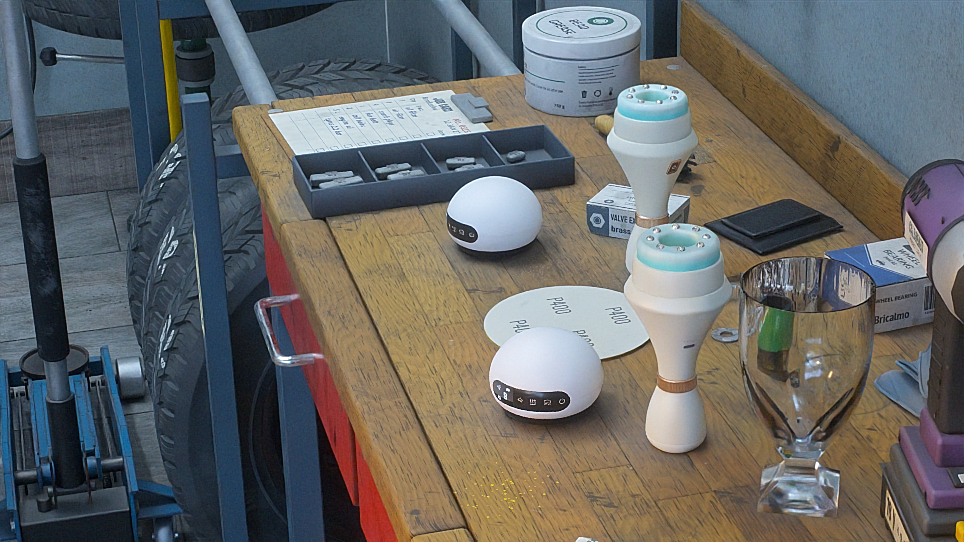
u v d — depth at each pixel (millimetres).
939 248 1285
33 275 2755
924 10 1795
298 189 2046
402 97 2287
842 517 1463
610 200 1931
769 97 2130
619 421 1601
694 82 2317
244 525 2539
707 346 1715
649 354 1704
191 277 2567
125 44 3350
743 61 2192
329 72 2897
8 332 3728
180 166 2845
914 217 1344
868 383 1647
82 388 3296
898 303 1723
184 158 2863
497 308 1786
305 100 2299
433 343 1734
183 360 2507
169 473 2566
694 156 2043
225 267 2496
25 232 2732
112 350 3649
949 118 1774
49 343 2795
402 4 4144
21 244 4093
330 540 2653
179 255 2674
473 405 1633
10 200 4293
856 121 1972
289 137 2182
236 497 2521
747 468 1530
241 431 2549
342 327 1768
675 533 1450
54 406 2837
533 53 2226
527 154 2120
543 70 2219
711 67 2295
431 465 1547
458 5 2725
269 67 4326
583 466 1539
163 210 2837
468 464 1547
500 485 1517
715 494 1497
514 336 1607
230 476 2507
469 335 1746
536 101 2244
